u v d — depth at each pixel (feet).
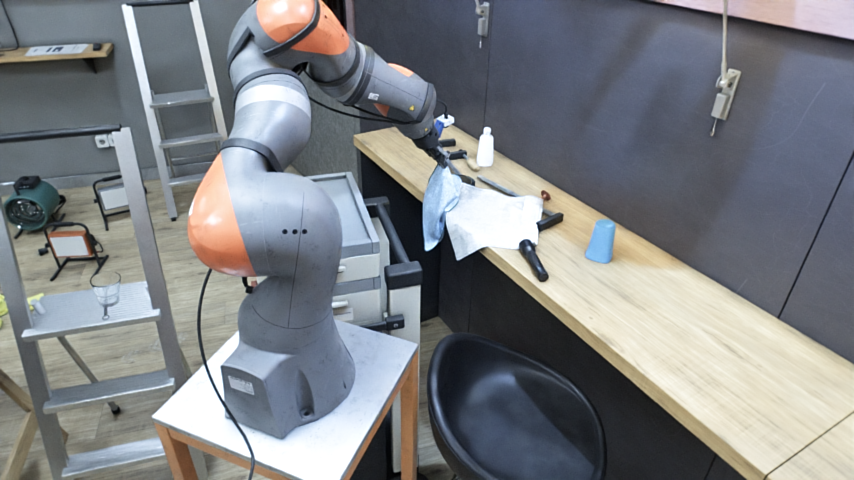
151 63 12.358
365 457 5.768
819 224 3.699
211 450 3.296
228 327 9.105
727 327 4.027
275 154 3.120
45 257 10.781
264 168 3.064
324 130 11.796
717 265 4.452
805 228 3.784
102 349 8.661
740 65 3.889
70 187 13.224
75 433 7.336
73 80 12.118
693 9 4.085
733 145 4.081
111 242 11.243
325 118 11.564
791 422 3.315
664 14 4.299
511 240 4.993
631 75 4.712
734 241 4.269
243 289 9.960
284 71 3.275
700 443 5.074
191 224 2.836
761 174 3.954
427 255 8.567
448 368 4.749
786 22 3.509
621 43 4.718
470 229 5.144
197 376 3.654
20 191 11.119
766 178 3.930
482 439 4.586
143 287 6.182
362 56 3.967
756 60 3.785
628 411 5.817
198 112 13.166
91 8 11.528
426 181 5.988
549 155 5.882
